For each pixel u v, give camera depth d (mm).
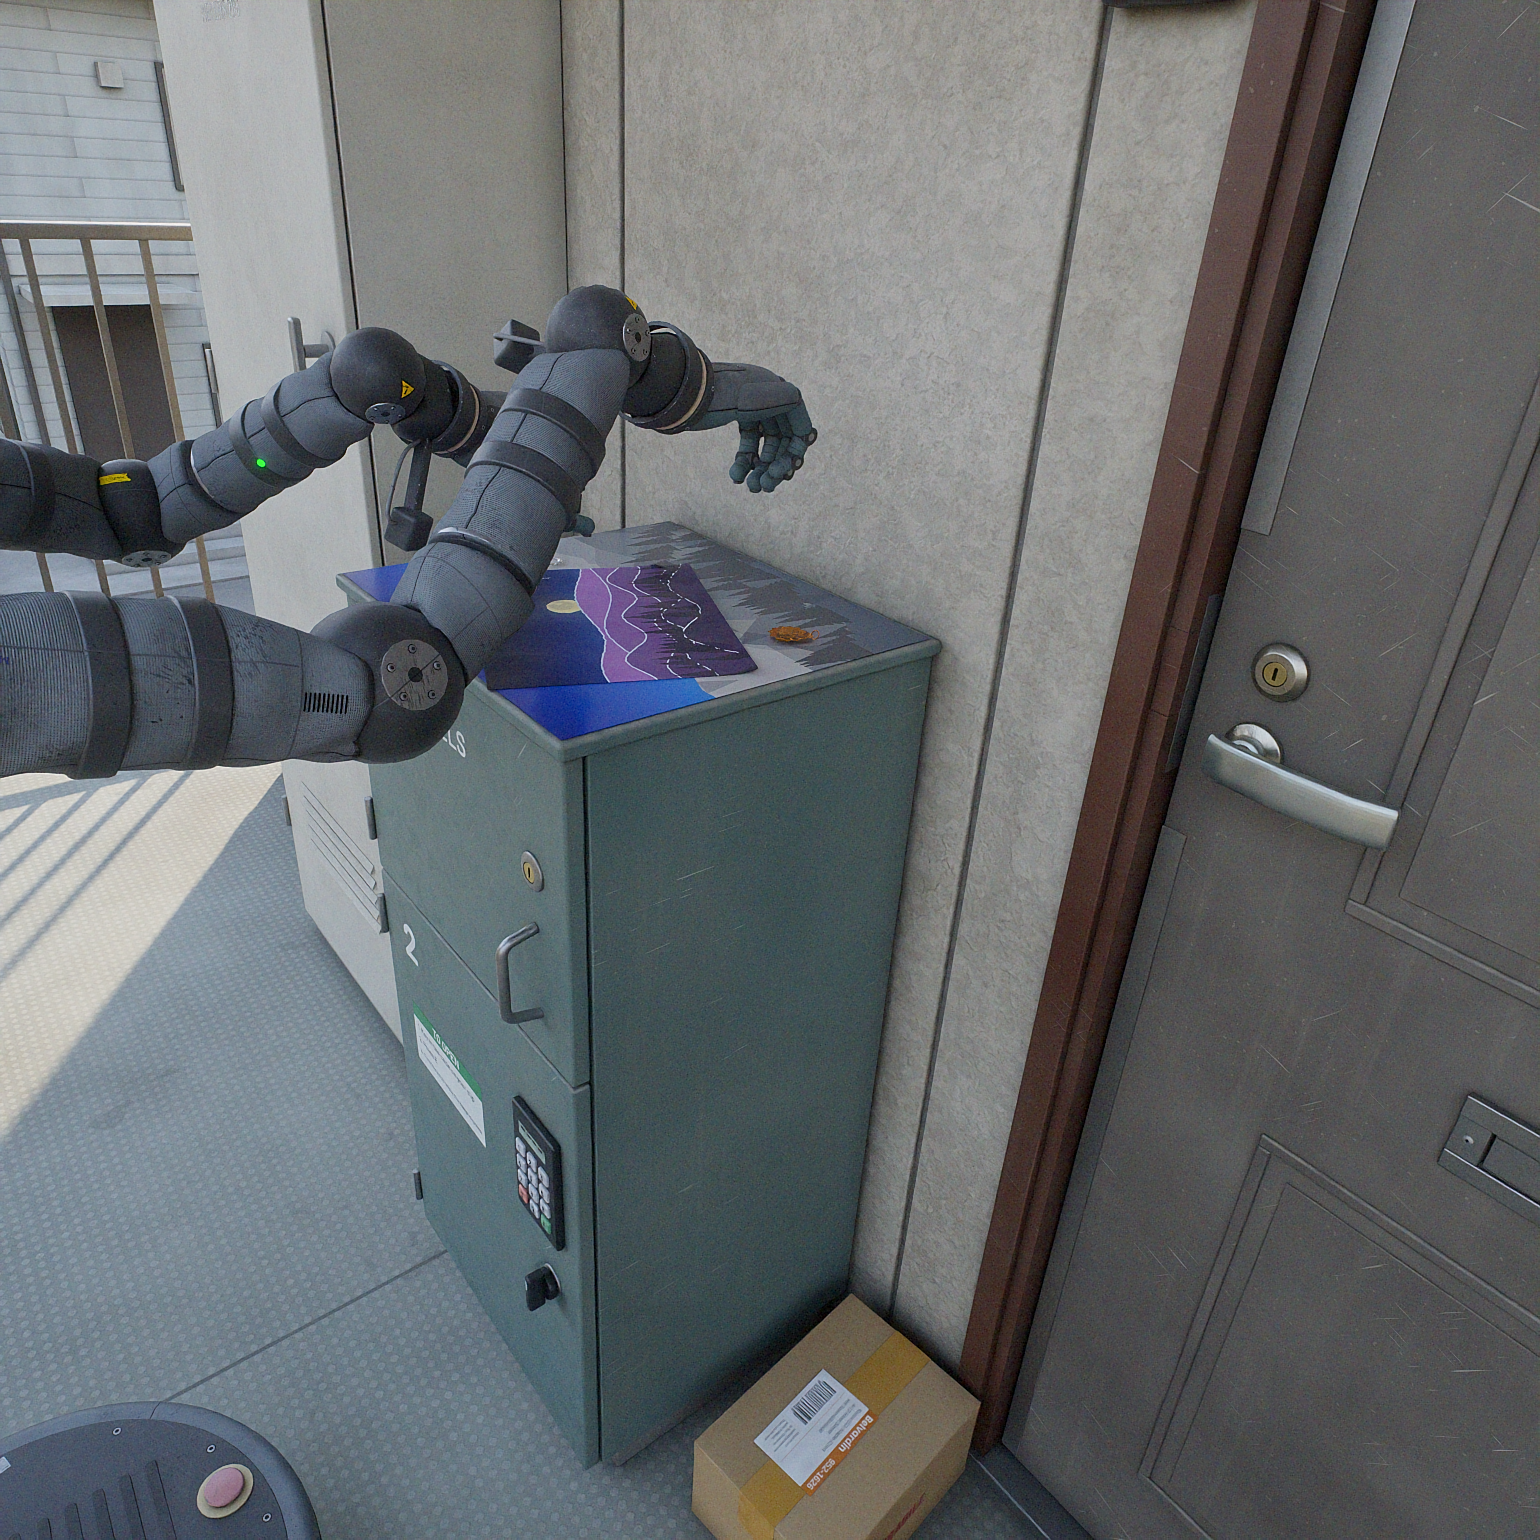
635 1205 1068
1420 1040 789
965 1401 1245
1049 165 812
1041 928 1014
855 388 1022
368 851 1668
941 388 944
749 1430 1203
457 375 815
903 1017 1208
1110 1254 1088
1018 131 825
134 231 2286
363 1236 1540
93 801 2491
